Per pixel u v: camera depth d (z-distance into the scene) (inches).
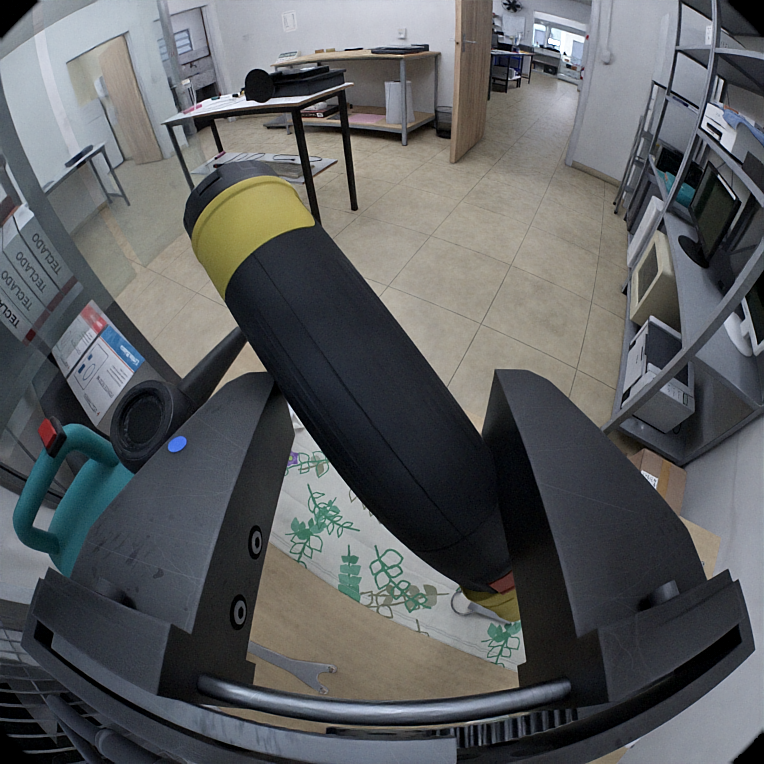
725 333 26.52
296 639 10.86
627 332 48.88
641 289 45.93
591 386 48.58
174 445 2.79
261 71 37.04
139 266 71.42
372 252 65.34
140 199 96.15
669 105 41.78
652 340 39.14
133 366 23.86
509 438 3.14
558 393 3.29
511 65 214.98
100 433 25.57
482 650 10.30
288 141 104.28
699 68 24.16
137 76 73.50
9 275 10.08
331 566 12.44
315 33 82.42
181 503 2.29
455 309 57.02
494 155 90.70
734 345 25.61
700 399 39.03
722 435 28.29
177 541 2.02
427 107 99.18
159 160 120.52
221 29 84.49
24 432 20.35
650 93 41.89
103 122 106.30
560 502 2.25
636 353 42.36
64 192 78.30
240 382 3.57
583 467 2.50
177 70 44.88
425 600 11.60
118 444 7.77
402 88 75.99
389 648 10.65
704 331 22.51
